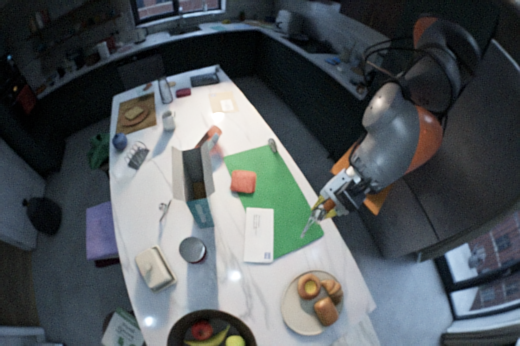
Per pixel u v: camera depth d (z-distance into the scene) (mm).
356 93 1313
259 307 575
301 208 776
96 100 2063
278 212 767
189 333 508
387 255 1359
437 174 775
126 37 1974
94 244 775
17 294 961
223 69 2603
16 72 933
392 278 1315
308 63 1741
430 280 1206
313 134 2253
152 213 757
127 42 2018
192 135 988
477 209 476
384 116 243
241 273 643
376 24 960
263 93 2699
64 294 1160
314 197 808
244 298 594
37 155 1522
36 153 1495
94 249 762
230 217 759
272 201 793
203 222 669
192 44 2081
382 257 1446
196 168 693
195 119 1055
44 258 1309
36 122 1433
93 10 1384
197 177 746
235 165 885
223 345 489
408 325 994
